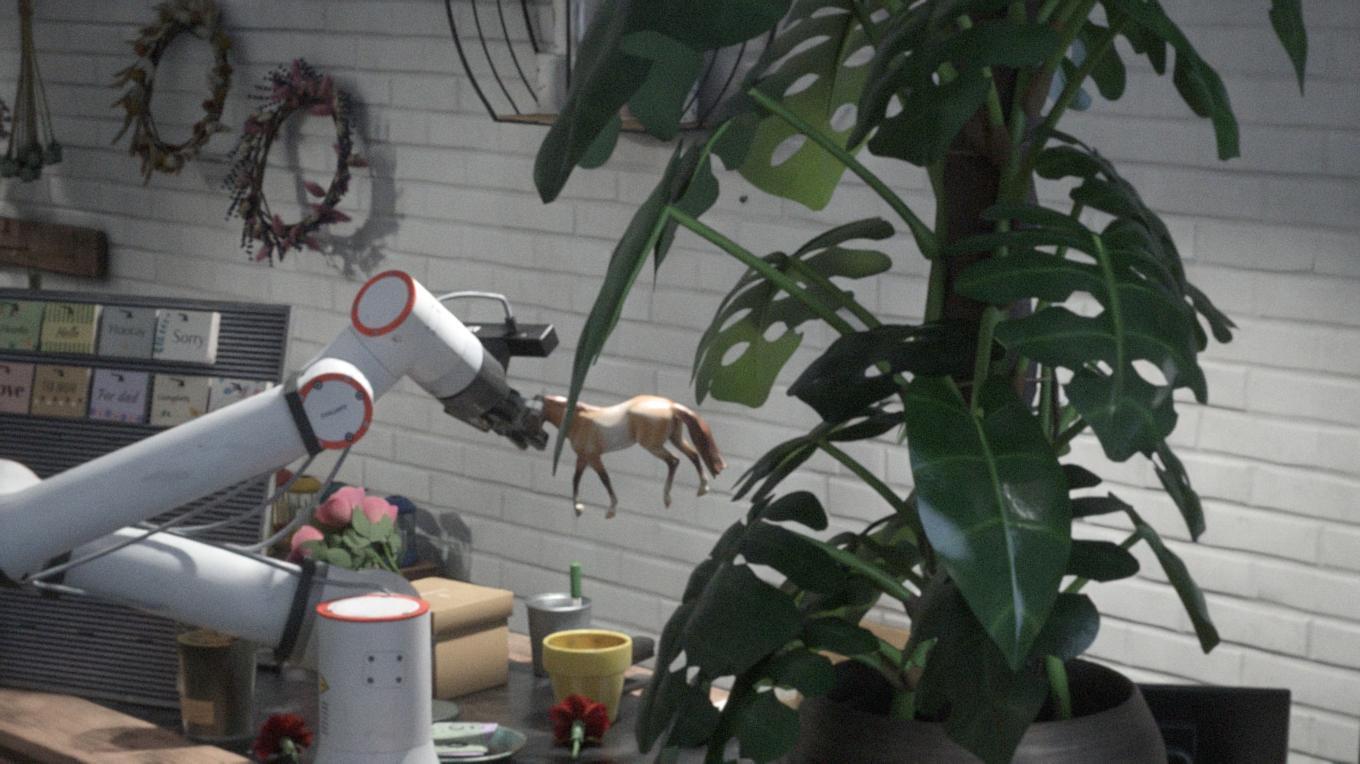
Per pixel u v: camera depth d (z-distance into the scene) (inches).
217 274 232.00
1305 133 155.31
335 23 217.34
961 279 81.73
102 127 242.36
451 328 127.61
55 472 148.52
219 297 232.21
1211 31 159.06
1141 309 82.29
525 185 203.05
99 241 242.90
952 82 81.48
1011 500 84.61
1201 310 102.47
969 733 87.56
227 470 122.20
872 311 179.76
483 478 209.52
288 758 135.41
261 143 225.77
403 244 213.86
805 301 95.65
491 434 208.47
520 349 132.26
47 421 149.04
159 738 138.73
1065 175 88.61
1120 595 167.53
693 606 96.90
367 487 219.99
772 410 187.14
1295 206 156.19
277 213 216.83
